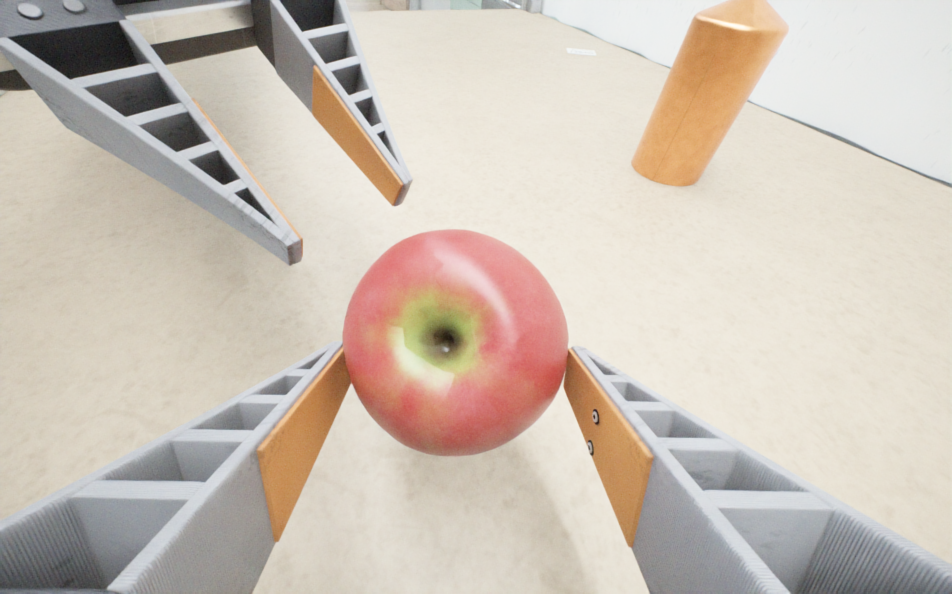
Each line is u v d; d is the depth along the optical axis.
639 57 0.685
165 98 0.103
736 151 0.417
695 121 0.310
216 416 0.072
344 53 0.134
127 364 0.194
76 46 0.092
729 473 0.066
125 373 0.190
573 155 0.390
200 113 0.097
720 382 0.204
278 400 0.077
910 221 0.332
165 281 0.236
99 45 0.095
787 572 0.056
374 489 0.158
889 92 0.417
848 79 0.444
